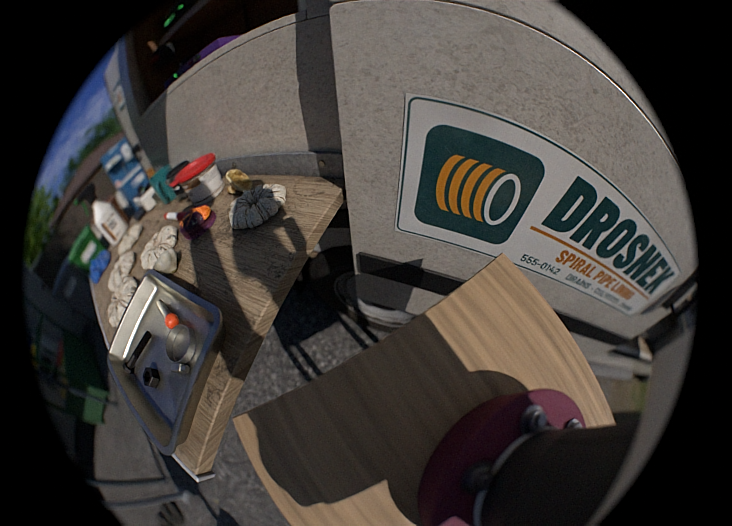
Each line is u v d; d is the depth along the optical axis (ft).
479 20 0.194
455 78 0.429
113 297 0.673
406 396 0.516
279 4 0.607
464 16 0.203
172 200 1.315
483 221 0.890
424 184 0.864
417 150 0.737
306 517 0.309
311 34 0.457
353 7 0.267
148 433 0.314
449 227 1.012
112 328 0.635
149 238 1.053
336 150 1.025
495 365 0.535
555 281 0.938
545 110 0.350
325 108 0.814
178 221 1.098
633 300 0.574
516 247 0.912
